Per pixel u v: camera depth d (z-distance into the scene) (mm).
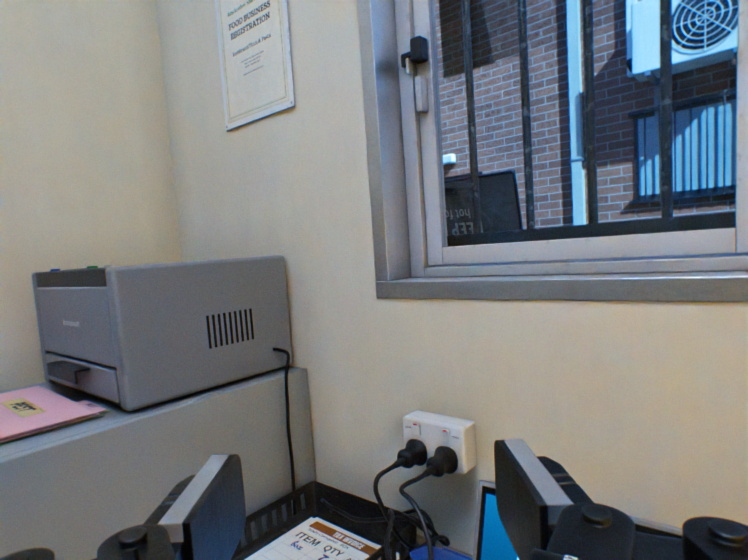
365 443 960
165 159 1295
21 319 1052
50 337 991
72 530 698
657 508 634
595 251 718
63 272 909
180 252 1328
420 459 799
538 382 719
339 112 908
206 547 106
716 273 594
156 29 1274
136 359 797
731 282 555
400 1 872
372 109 854
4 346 1029
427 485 872
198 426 848
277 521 923
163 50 1273
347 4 868
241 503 134
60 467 686
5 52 1030
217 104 1148
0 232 1023
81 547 707
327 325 991
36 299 1021
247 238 1129
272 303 1008
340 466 1013
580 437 688
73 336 906
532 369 722
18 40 1047
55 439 705
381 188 860
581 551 79
